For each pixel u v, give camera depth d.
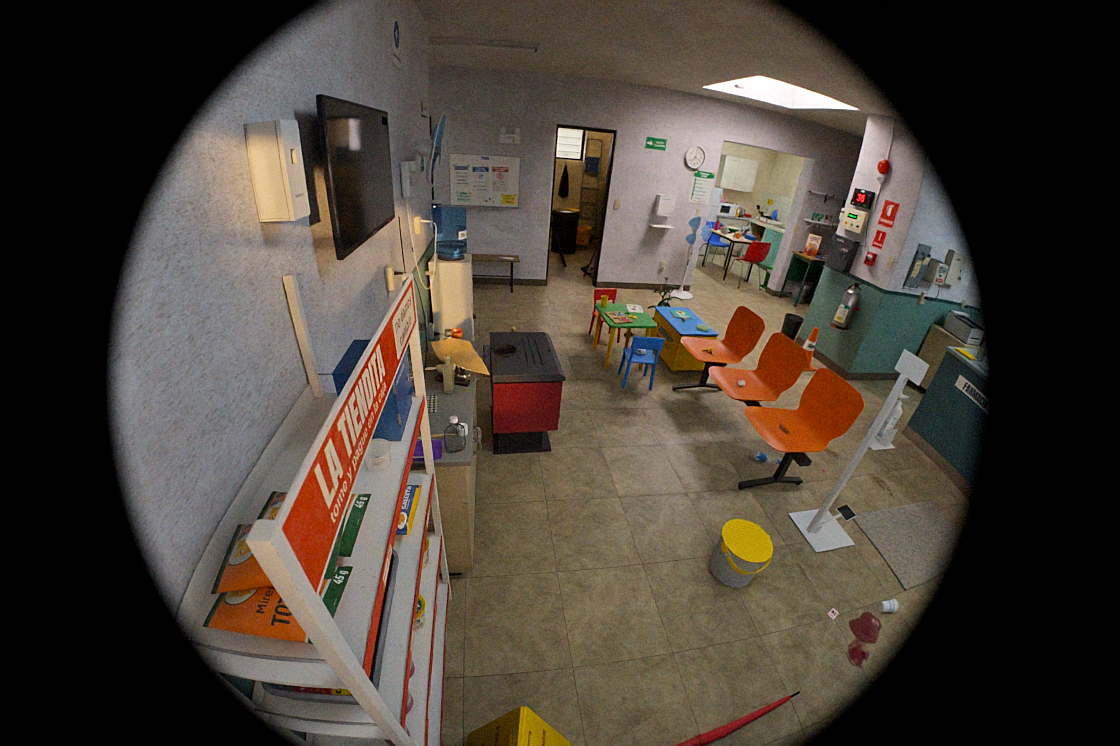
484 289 5.433
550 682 1.478
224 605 0.524
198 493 0.599
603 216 5.373
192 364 0.596
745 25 1.949
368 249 1.602
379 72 1.577
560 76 4.357
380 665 0.719
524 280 5.679
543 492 2.361
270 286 0.853
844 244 3.771
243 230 0.732
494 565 1.924
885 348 3.785
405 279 0.945
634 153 4.934
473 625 1.657
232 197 0.682
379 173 1.415
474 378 1.913
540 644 1.610
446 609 1.552
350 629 0.571
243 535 0.610
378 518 0.761
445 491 1.497
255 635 0.506
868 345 3.728
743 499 2.416
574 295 5.503
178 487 0.549
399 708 0.719
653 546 2.085
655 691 1.462
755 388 2.786
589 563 1.973
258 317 0.807
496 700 1.404
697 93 4.533
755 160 7.738
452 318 3.293
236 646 0.510
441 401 1.728
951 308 3.626
